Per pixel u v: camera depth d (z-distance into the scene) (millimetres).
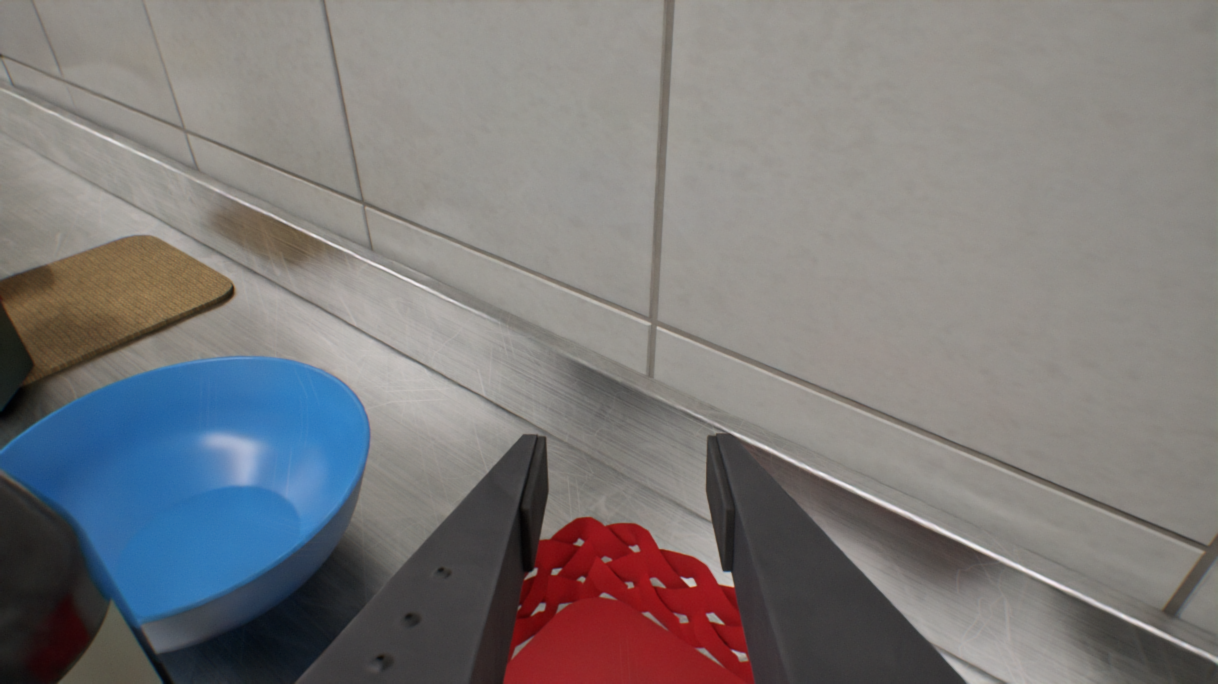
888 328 313
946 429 317
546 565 347
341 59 464
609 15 328
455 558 123
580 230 401
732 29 296
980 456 315
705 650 352
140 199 744
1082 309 262
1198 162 223
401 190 488
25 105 836
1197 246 233
